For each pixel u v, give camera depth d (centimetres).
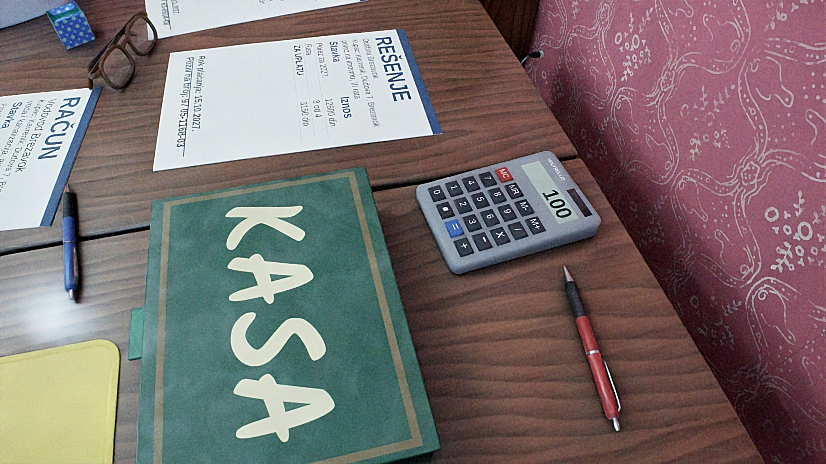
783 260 67.2
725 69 71.0
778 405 71.8
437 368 38.6
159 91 57.9
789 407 69.8
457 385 37.9
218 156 51.6
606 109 102.3
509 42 126.8
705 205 80.1
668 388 38.0
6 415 35.1
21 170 49.8
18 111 55.3
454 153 52.8
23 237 44.9
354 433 30.7
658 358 39.5
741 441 35.6
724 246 77.6
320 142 53.2
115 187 48.8
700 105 77.2
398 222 47.1
